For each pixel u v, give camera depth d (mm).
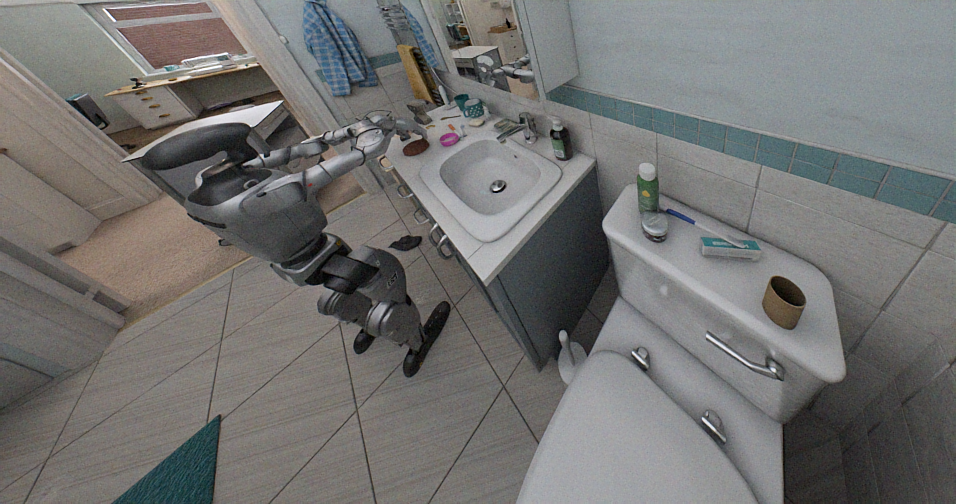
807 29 358
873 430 518
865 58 334
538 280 668
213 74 3344
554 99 827
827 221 443
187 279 1217
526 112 911
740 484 423
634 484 431
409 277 1117
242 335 977
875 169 370
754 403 512
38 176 1505
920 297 402
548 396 750
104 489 678
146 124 3038
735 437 485
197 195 523
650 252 535
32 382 883
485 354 852
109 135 3087
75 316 951
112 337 1010
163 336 1002
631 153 698
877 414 515
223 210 504
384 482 644
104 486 682
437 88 1401
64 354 915
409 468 659
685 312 527
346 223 1436
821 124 395
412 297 1040
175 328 1024
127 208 1729
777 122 435
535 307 674
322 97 1380
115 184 1685
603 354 589
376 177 1639
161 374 892
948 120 310
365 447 699
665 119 575
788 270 477
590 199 841
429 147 981
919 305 407
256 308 1063
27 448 761
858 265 441
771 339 393
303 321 1000
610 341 632
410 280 1105
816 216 452
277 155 712
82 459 730
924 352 429
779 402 456
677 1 456
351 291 648
